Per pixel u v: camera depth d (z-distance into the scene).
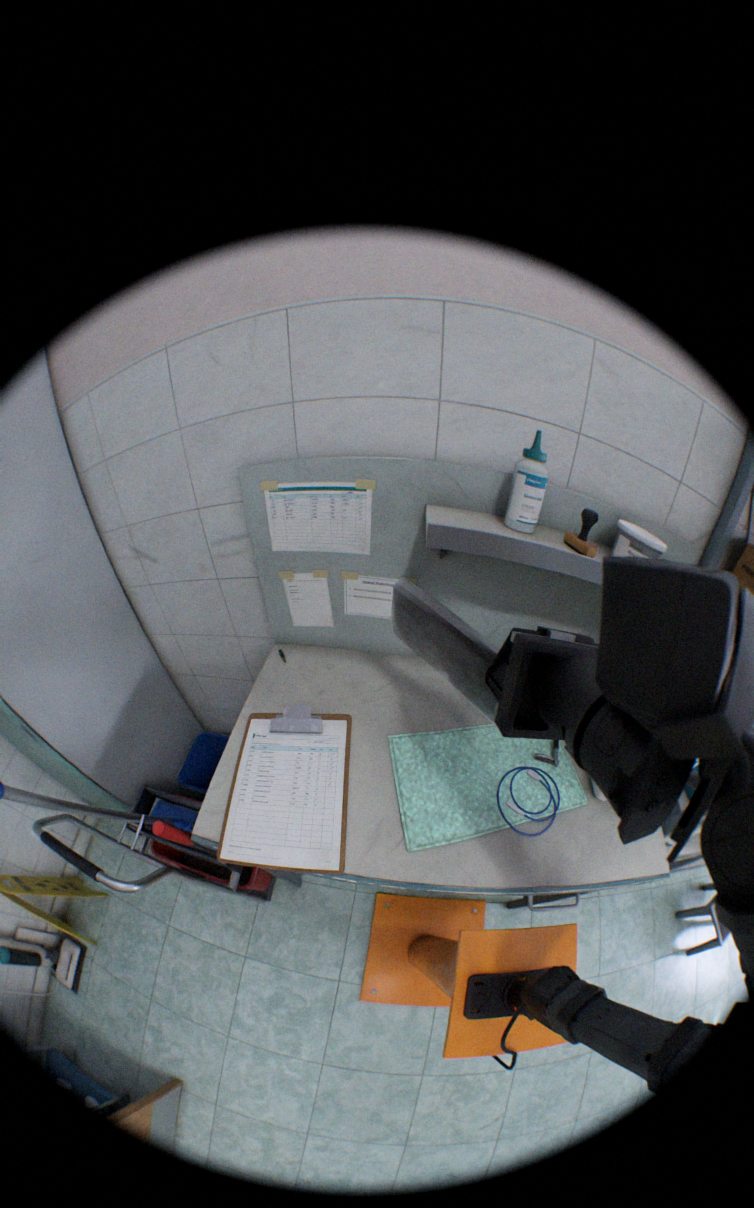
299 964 0.967
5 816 0.699
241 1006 0.827
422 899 1.129
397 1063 0.688
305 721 0.633
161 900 1.079
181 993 0.821
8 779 0.738
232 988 0.874
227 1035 0.731
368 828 0.511
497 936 0.386
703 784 0.089
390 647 0.762
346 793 0.549
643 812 0.106
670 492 0.305
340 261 0.136
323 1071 0.663
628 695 0.096
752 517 0.223
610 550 0.422
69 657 0.571
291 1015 0.823
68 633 0.554
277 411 0.372
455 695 0.692
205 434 0.400
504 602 0.601
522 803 0.523
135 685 0.848
